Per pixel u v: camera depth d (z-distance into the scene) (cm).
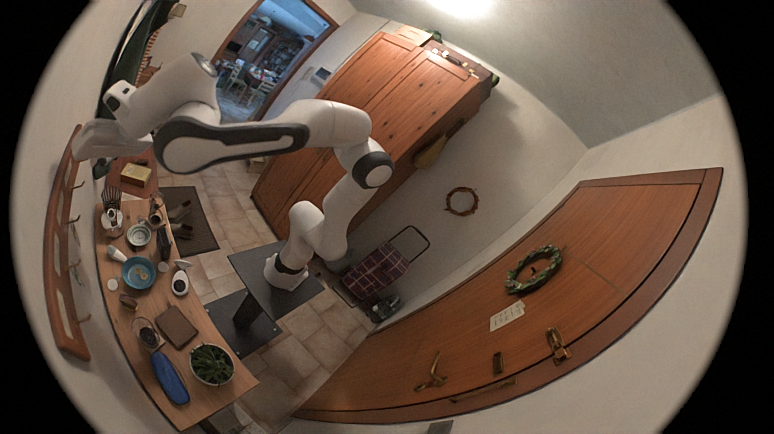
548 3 38.4
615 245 38.2
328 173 158.5
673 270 12.1
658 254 19.0
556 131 133.8
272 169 184.5
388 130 136.0
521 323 52.6
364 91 139.5
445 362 62.8
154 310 31.8
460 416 32.7
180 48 96.6
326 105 35.9
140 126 16.4
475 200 168.6
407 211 198.4
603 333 22.6
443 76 115.9
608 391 10.1
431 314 122.4
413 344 97.1
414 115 127.7
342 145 43.4
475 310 86.2
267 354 104.0
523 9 56.0
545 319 44.7
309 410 76.2
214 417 41.1
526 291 66.6
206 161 23.2
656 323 10.6
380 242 212.8
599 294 32.6
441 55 122.3
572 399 15.7
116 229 30.5
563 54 66.4
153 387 15.6
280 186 181.6
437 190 185.2
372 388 73.1
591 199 71.0
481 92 129.3
